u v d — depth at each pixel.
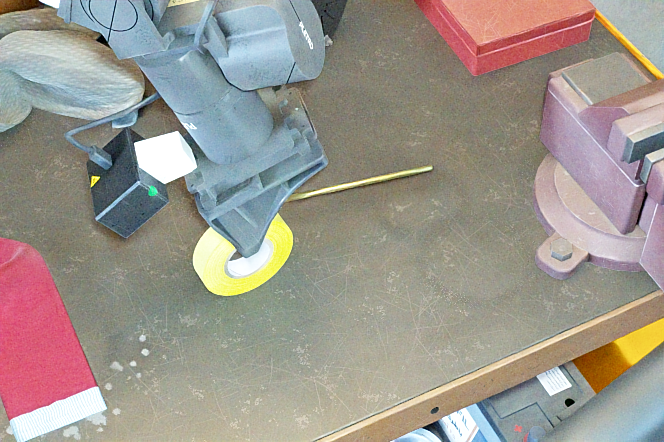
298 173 0.826
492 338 0.916
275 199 0.862
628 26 1.724
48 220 1.001
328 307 0.937
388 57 1.138
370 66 1.129
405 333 0.920
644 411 0.400
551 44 1.132
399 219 0.999
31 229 0.994
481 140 1.061
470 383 0.894
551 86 0.969
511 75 1.119
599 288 0.948
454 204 1.010
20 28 1.136
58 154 1.053
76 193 1.022
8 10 1.179
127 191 0.805
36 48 1.042
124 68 1.071
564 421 0.404
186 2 0.744
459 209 1.006
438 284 0.952
